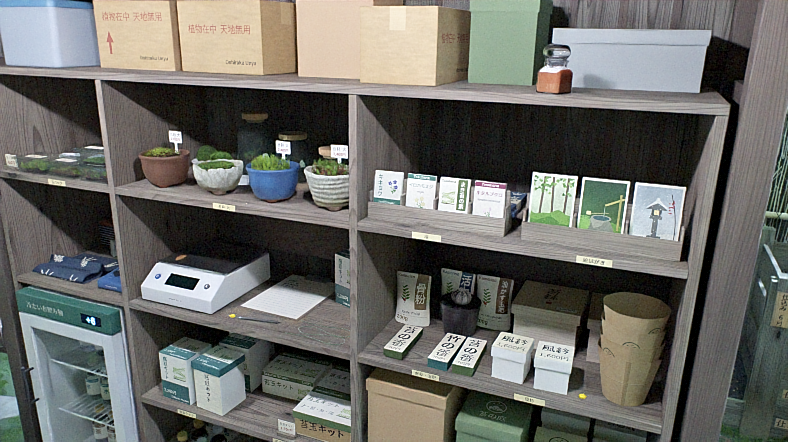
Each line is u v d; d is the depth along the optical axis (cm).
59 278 212.3
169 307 191.4
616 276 176.5
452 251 194.8
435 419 163.6
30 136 211.9
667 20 156.6
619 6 160.0
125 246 190.7
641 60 140.4
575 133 173.1
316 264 221.0
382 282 174.8
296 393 203.5
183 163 183.1
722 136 116.3
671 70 138.7
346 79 160.6
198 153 209.6
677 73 138.4
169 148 202.8
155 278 195.2
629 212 134.5
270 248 223.3
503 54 151.1
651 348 137.8
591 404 144.5
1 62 205.4
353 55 161.7
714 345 125.9
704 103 116.1
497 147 183.1
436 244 196.4
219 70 176.2
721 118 115.5
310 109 204.6
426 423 165.1
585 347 171.0
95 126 236.3
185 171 184.8
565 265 181.5
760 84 110.3
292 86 150.0
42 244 221.7
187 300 188.3
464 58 162.0
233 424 191.4
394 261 181.6
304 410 184.9
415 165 187.6
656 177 167.4
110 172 182.2
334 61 164.1
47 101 216.1
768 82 109.8
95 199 240.7
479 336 176.3
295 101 206.0
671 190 129.9
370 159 156.0
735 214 117.7
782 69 108.4
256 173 164.6
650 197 131.7
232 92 214.9
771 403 270.3
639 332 136.3
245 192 180.2
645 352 137.2
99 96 175.7
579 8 163.9
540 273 185.3
